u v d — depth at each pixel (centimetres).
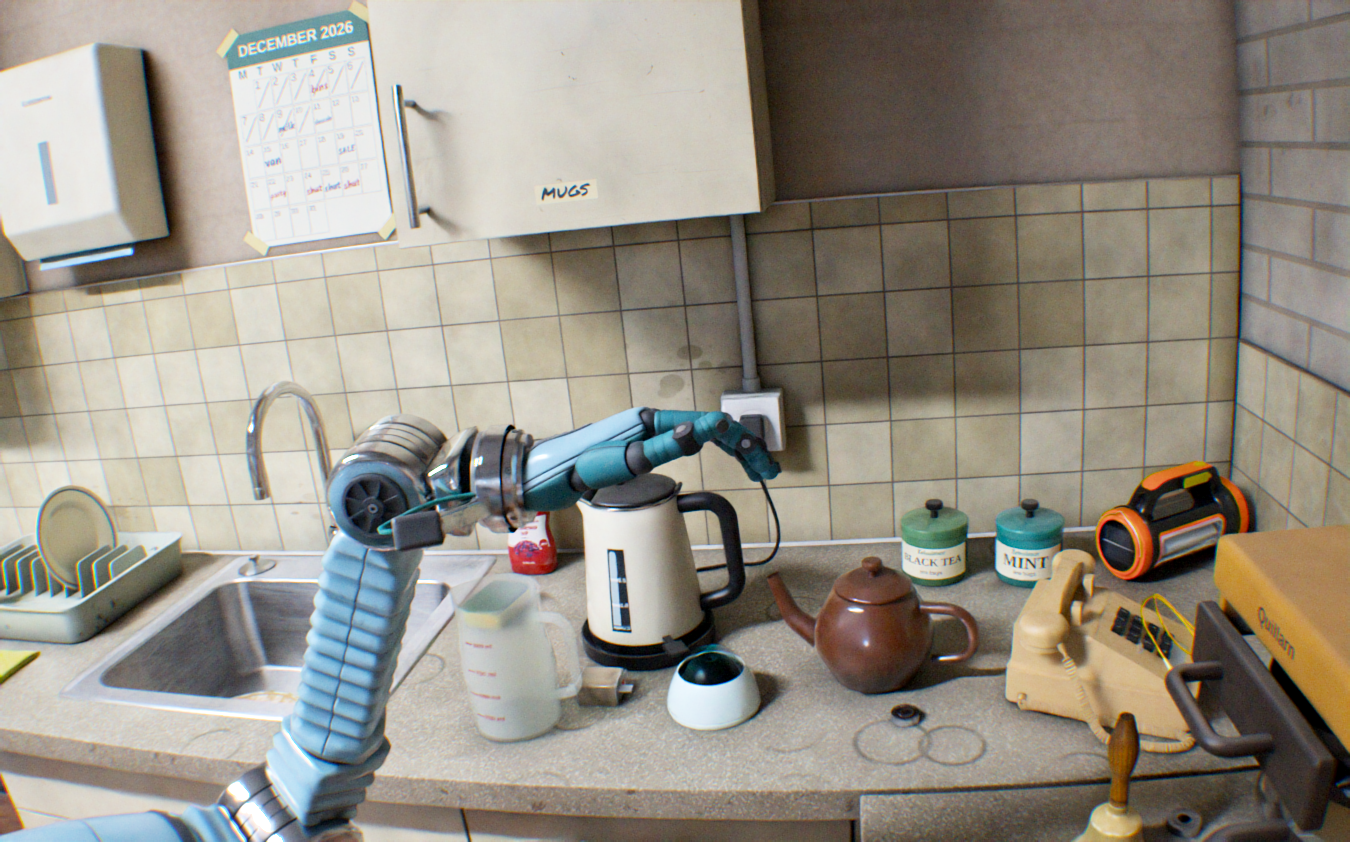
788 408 142.0
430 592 147.8
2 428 169.6
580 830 99.5
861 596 102.1
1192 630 106.5
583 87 102.5
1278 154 109.8
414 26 103.5
